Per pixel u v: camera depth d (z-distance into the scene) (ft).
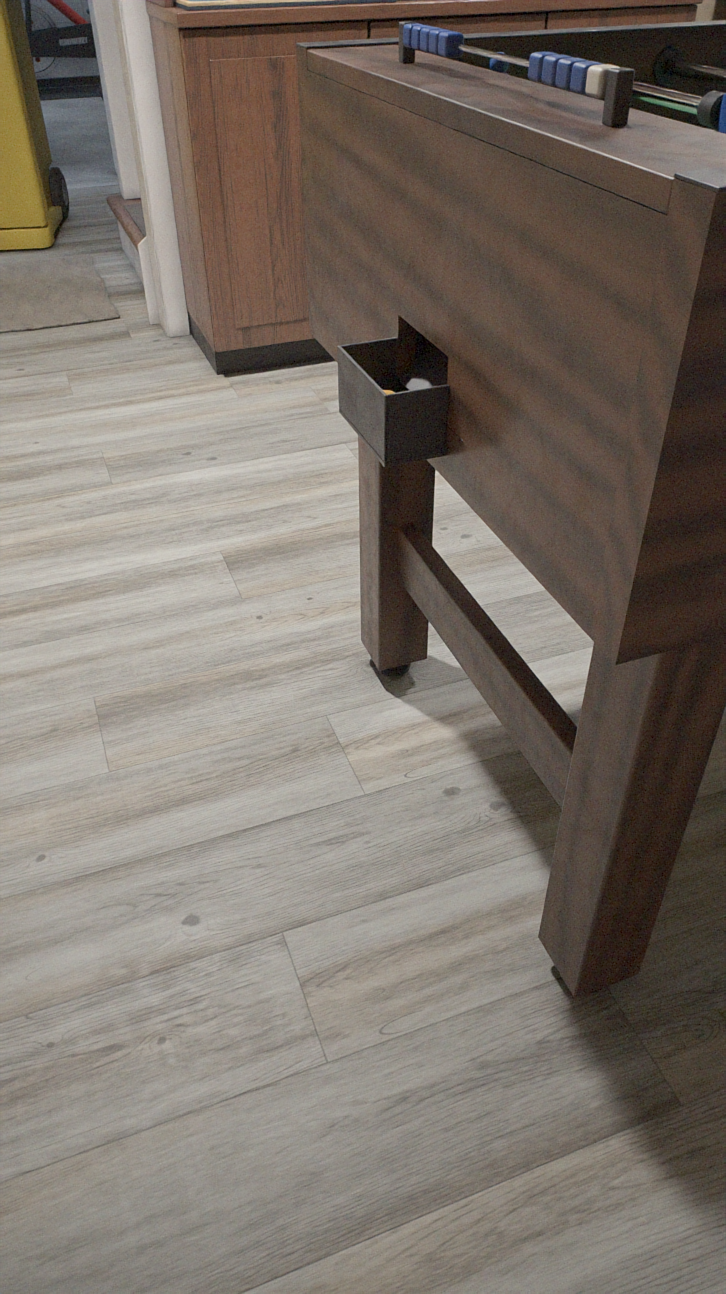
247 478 6.982
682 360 1.789
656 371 1.863
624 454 2.034
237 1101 3.320
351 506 6.637
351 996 3.637
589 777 2.961
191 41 6.793
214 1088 3.358
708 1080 3.362
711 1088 3.339
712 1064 3.408
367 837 4.261
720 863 4.124
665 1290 2.852
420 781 4.532
